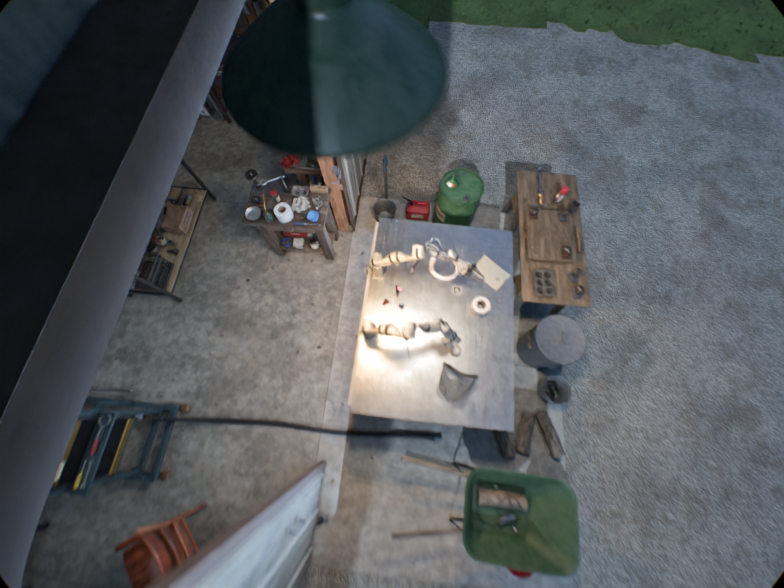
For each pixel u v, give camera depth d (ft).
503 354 8.983
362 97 1.587
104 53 2.057
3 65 1.723
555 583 9.383
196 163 14.496
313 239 12.215
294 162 10.823
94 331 1.832
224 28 2.739
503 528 8.725
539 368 11.455
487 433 10.743
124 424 9.016
